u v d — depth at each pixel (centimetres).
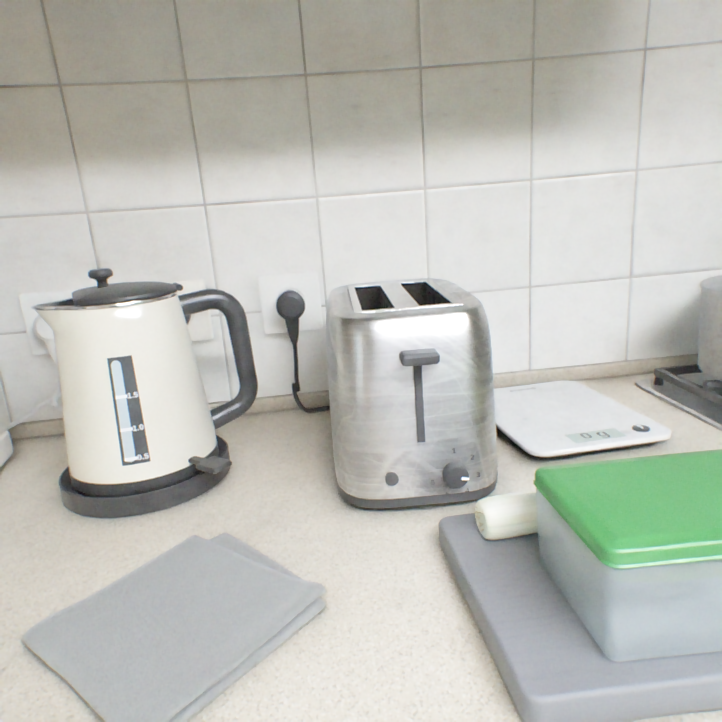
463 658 40.2
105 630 44.0
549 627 39.2
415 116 81.2
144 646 42.1
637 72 82.8
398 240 85.1
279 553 53.3
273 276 83.6
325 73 78.7
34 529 61.2
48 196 79.2
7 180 78.3
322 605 45.4
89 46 75.4
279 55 77.7
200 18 75.8
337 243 84.4
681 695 35.0
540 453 65.2
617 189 86.5
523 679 35.4
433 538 53.7
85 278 82.2
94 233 80.8
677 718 35.2
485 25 79.3
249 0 75.9
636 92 83.4
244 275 84.2
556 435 69.0
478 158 83.4
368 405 55.6
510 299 89.0
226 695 38.8
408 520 56.9
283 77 78.4
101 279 63.2
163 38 76.0
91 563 54.4
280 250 83.8
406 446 56.5
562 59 81.3
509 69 81.0
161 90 77.4
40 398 85.7
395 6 77.7
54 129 77.3
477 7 78.7
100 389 60.5
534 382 92.2
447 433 56.4
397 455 56.6
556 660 36.6
